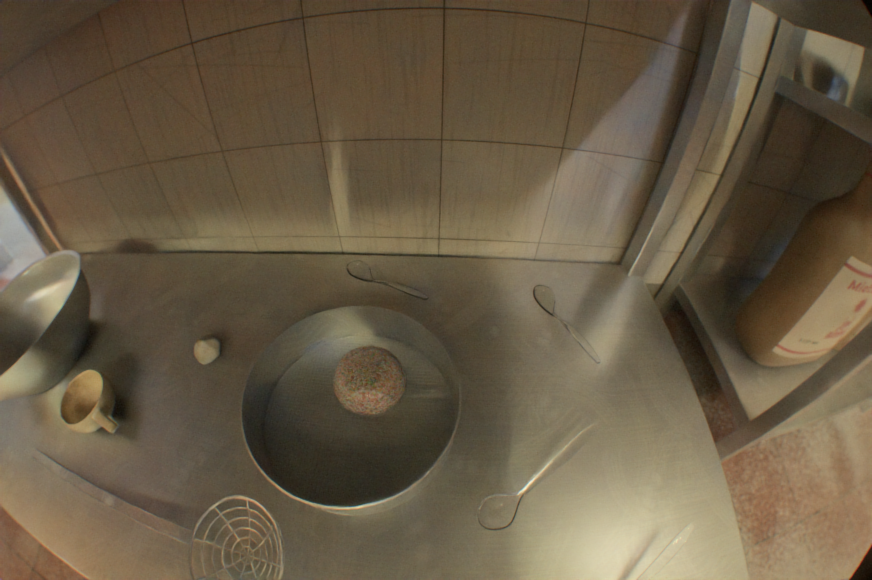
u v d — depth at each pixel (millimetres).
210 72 412
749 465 438
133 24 332
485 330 505
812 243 317
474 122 474
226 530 286
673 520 280
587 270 602
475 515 316
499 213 589
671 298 657
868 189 218
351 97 453
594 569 258
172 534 256
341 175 550
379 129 490
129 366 435
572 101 434
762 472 420
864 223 232
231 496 294
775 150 413
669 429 367
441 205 585
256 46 390
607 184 527
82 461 305
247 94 444
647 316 516
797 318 351
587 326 505
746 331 465
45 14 115
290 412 392
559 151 495
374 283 580
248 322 514
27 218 543
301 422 396
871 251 232
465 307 539
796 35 238
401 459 354
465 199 573
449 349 481
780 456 431
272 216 616
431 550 289
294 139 502
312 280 586
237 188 570
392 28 380
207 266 618
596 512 305
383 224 621
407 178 550
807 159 403
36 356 313
